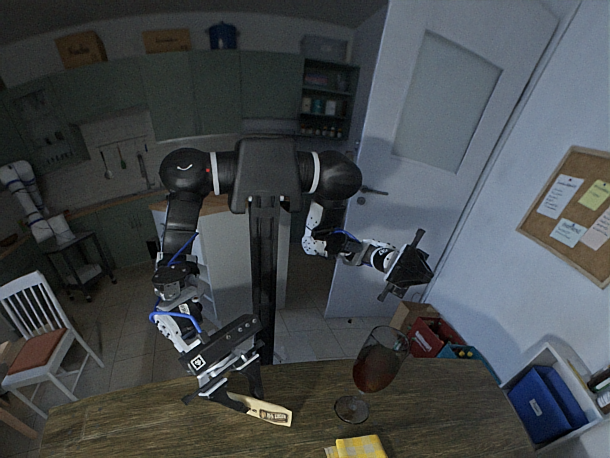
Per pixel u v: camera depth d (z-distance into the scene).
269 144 0.221
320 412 0.479
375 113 0.432
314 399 0.491
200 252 1.085
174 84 0.708
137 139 1.161
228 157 0.248
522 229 0.623
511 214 0.631
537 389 0.788
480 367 0.557
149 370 1.561
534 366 0.781
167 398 0.493
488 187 0.642
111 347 1.682
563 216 0.425
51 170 1.048
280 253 1.338
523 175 0.460
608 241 0.332
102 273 1.930
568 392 0.744
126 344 1.687
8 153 0.756
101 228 1.744
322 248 0.485
